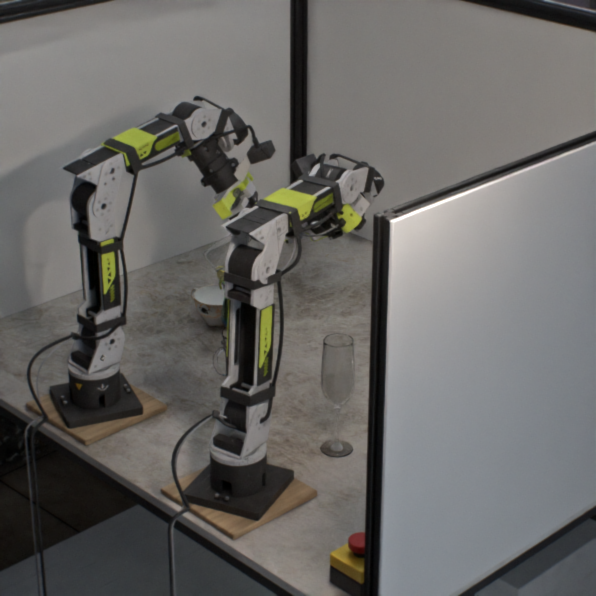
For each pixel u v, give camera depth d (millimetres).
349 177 2428
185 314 3074
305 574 2253
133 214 3221
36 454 4134
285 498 2423
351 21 3273
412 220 1861
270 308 2326
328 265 3307
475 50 3035
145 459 2553
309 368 2860
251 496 2400
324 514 2402
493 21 2978
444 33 3084
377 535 2041
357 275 3259
